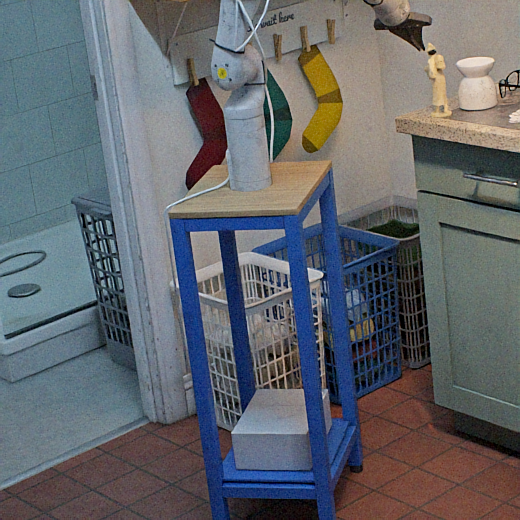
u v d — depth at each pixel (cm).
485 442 401.3
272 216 338.7
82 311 490.1
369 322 431.9
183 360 435.5
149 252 419.1
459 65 369.5
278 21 434.3
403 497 378.6
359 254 451.5
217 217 342.0
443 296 387.7
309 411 353.1
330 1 445.9
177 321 431.6
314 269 419.3
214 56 343.7
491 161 360.5
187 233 346.9
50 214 581.0
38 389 470.0
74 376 476.3
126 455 419.3
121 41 400.3
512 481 379.8
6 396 467.8
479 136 354.0
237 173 352.4
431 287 390.2
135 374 472.1
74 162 584.0
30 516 392.4
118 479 406.2
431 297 391.3
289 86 443.5
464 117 366.2
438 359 396.5
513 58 423.4
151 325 425.5
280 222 338.6
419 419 418.9
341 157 462.2
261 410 377.3
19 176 569.0
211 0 419.3
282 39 436.4
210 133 422.0
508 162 356.3
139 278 421.8
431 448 401.7
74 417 447.2
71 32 572.8
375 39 462.8
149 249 418.8
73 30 573.2
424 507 372.7
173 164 420.7
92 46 402.5
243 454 368.5
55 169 578.9
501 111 367.4
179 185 423.4
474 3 428.5
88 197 464.9
